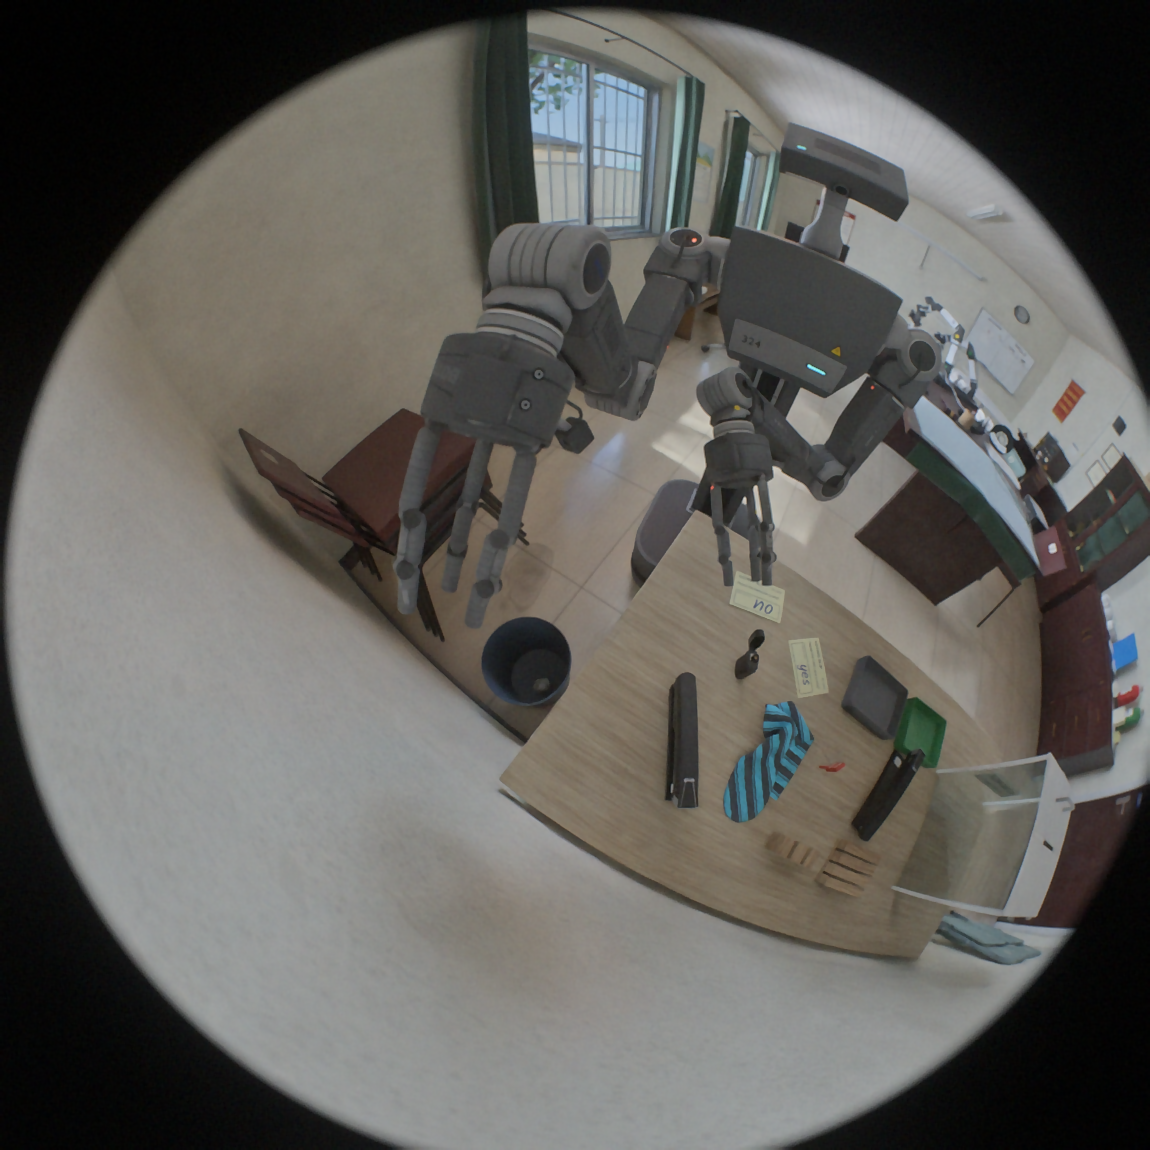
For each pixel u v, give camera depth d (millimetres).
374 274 653
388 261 652
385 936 83
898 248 1619
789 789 412
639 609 537
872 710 451
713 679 490
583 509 1531
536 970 115
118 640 50
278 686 204
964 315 1610
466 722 708
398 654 792
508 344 155
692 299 414
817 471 530
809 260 266
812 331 370
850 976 163
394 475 827
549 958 133
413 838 186
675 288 384
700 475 1630
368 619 851
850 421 459
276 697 189
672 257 371
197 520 226
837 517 1549
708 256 358
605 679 492
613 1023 83
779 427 460
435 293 907
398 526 800
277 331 521
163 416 201
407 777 271
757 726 457
